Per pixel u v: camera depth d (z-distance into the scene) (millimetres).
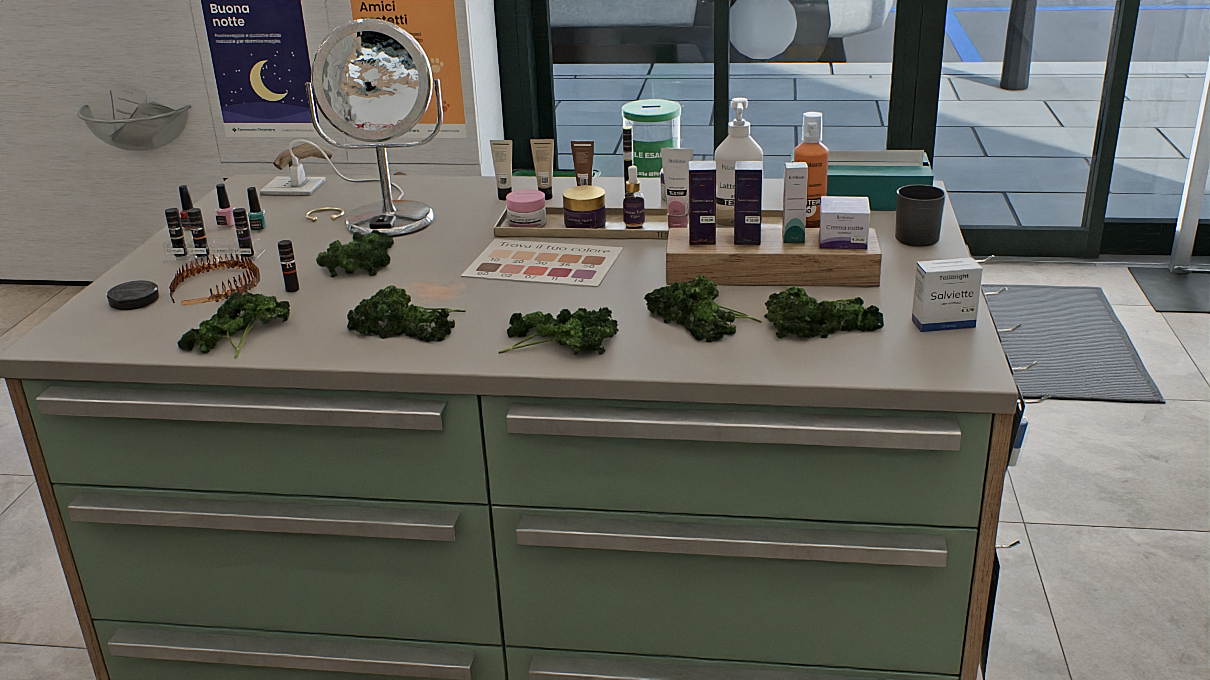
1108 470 2822
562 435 1487
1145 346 3386
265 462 1570
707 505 1506
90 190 3888
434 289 1689
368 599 1654
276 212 2008
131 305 1662
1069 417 3048
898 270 1693
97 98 3735
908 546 1461
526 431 1451
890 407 1396
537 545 1530
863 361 1447
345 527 1558
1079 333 3464
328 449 1546
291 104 3655
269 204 2046
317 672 1732
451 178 2138
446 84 3559
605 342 1519
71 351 1551
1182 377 3216
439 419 1461
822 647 1585
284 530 1574
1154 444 2918
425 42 3509
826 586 1538
